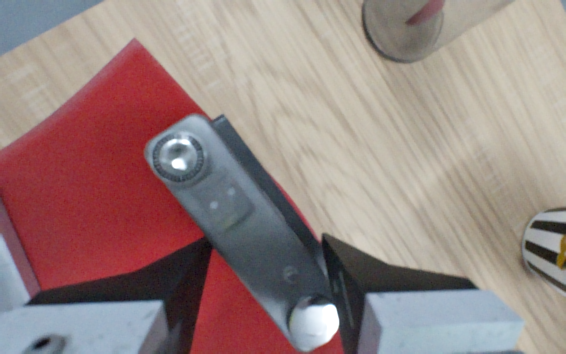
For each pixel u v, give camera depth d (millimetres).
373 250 212
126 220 181
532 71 230
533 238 220
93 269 179
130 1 179
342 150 206
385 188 212
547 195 236
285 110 198
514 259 233
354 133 207
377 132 210
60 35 174
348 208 208
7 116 170
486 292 76
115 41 179
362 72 206
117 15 178
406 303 71
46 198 173
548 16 231
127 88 179
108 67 177
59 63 174
